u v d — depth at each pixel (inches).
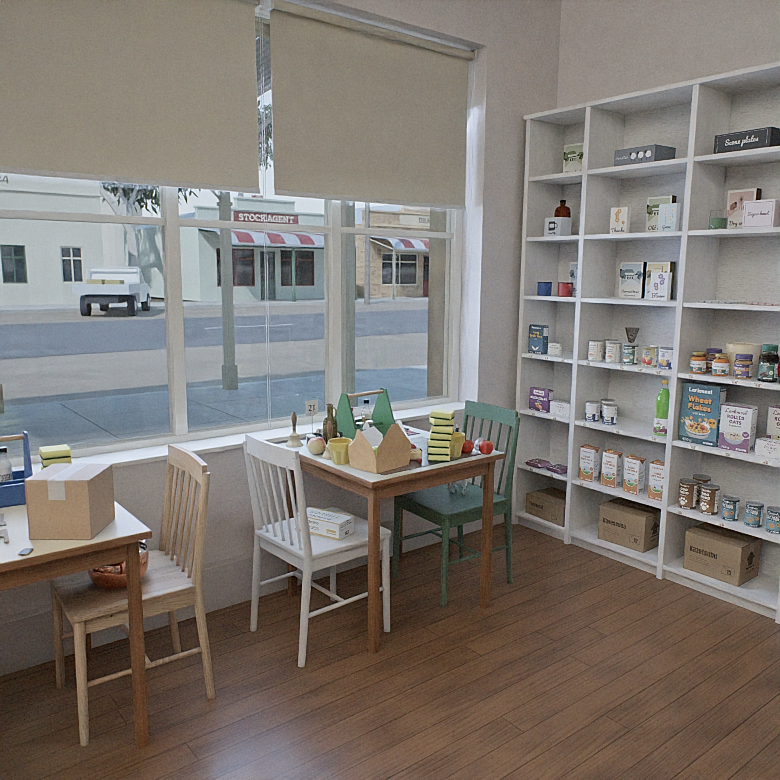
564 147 162.24
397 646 116.50
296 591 134.24
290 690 104.08
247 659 112.26
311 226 137.91
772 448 124.43
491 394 166.10
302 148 131.36
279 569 135.67
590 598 134.19
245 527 130.16
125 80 110.75
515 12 154.37
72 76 106.07
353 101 136.90
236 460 127.16
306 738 93.45
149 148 114.35
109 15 108.17
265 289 130.02
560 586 139.21
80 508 82.88
